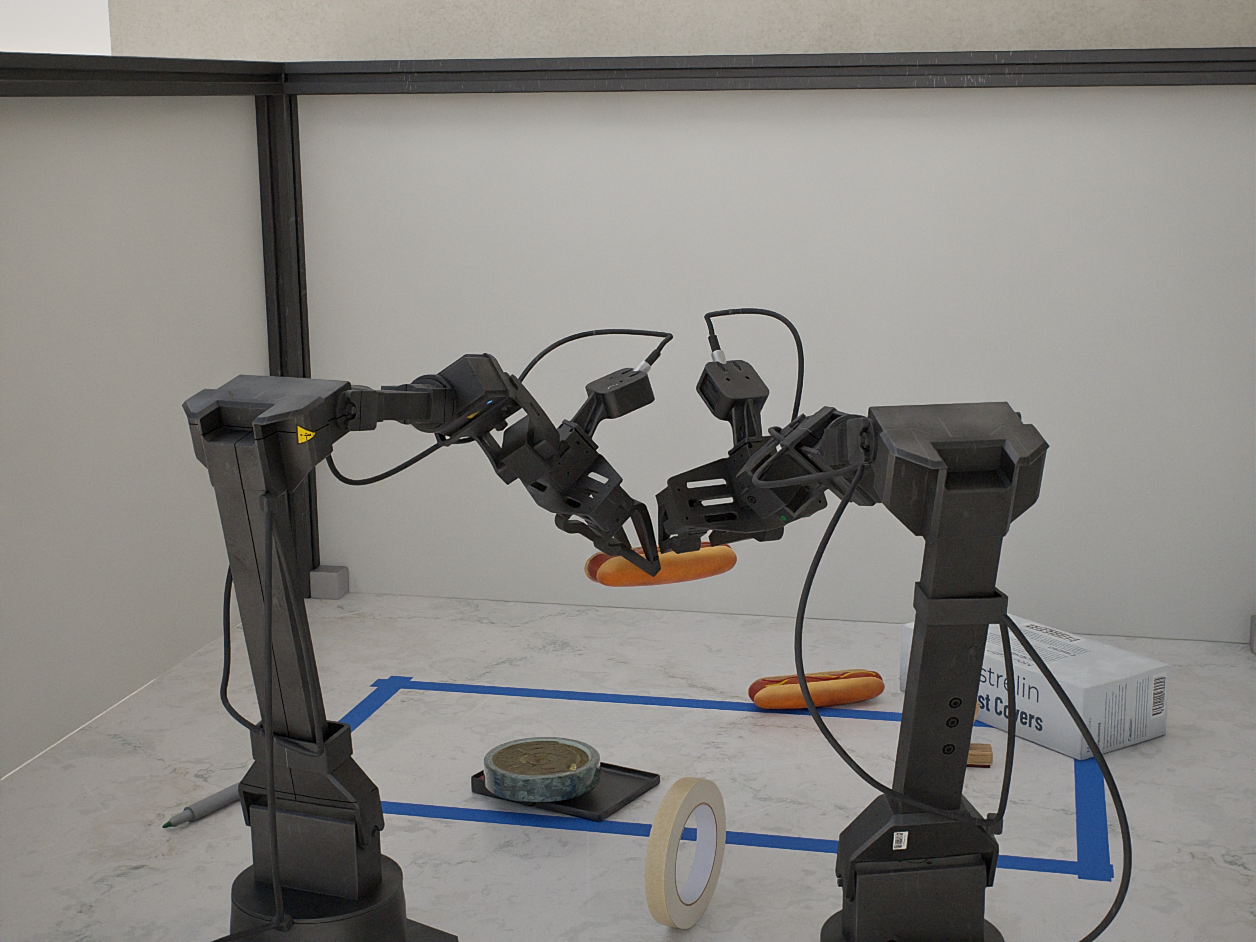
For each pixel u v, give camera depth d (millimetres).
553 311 2195
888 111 2052
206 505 2101
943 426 1061
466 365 1381
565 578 2265
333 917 1230
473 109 2165
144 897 1450
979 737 1790
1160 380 2044
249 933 1207
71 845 1553
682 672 2001
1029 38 2087
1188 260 2010
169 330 1996
